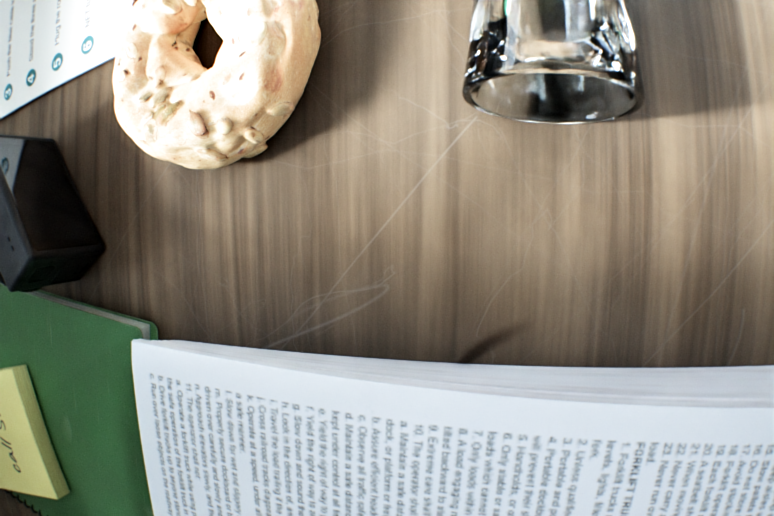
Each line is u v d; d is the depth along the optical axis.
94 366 0.207
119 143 0.204
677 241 0.145
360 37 0.168
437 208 0.166
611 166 0.149
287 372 0.153
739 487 0.116
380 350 0.177
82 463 0.220
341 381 0.148
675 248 0.145
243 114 0.154
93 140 0.209
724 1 0.129
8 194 0.173
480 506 0.139
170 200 0.197
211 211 0.192
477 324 0.166
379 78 0.167
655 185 0.145
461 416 0.138
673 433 0.121
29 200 0.182
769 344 0.137
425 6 0.160
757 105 0.131
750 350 0.139
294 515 0.159
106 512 0.219
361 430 0.148
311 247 0.181
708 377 0.137
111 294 0.213
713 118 0.136
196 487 0.171
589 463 0.129
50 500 0.236
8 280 0.176
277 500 0.160
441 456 0.141
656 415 0.122
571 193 0.153
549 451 0.132
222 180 0.189
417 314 0.172
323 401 0.150
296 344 0.187
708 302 0.143
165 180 0.197
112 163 0.206
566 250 0.156
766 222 0.134
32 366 0.223
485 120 0.159
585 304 0.155
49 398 0.222
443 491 0.142
